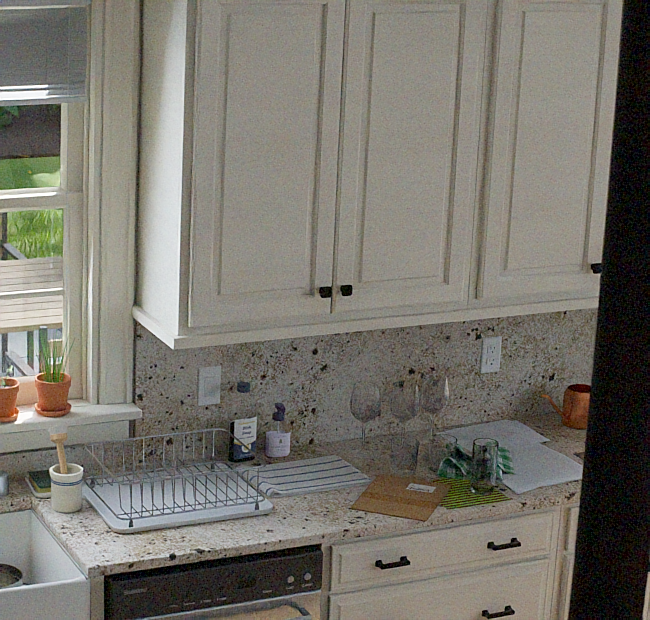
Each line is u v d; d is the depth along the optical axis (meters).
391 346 5.386
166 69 4.641
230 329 4.787
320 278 4.842
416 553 4.884
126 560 4.482
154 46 4.707
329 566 4.794
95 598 4.505
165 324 4.799
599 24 5.030
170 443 5.143
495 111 4.943
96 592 4.501
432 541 4.897
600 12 5.020
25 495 4.856
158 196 4.767
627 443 0.280
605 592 0.288
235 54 4.555
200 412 5.159
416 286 4.988
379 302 4.945
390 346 5.384
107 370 4.999
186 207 4.633
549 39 4.959
